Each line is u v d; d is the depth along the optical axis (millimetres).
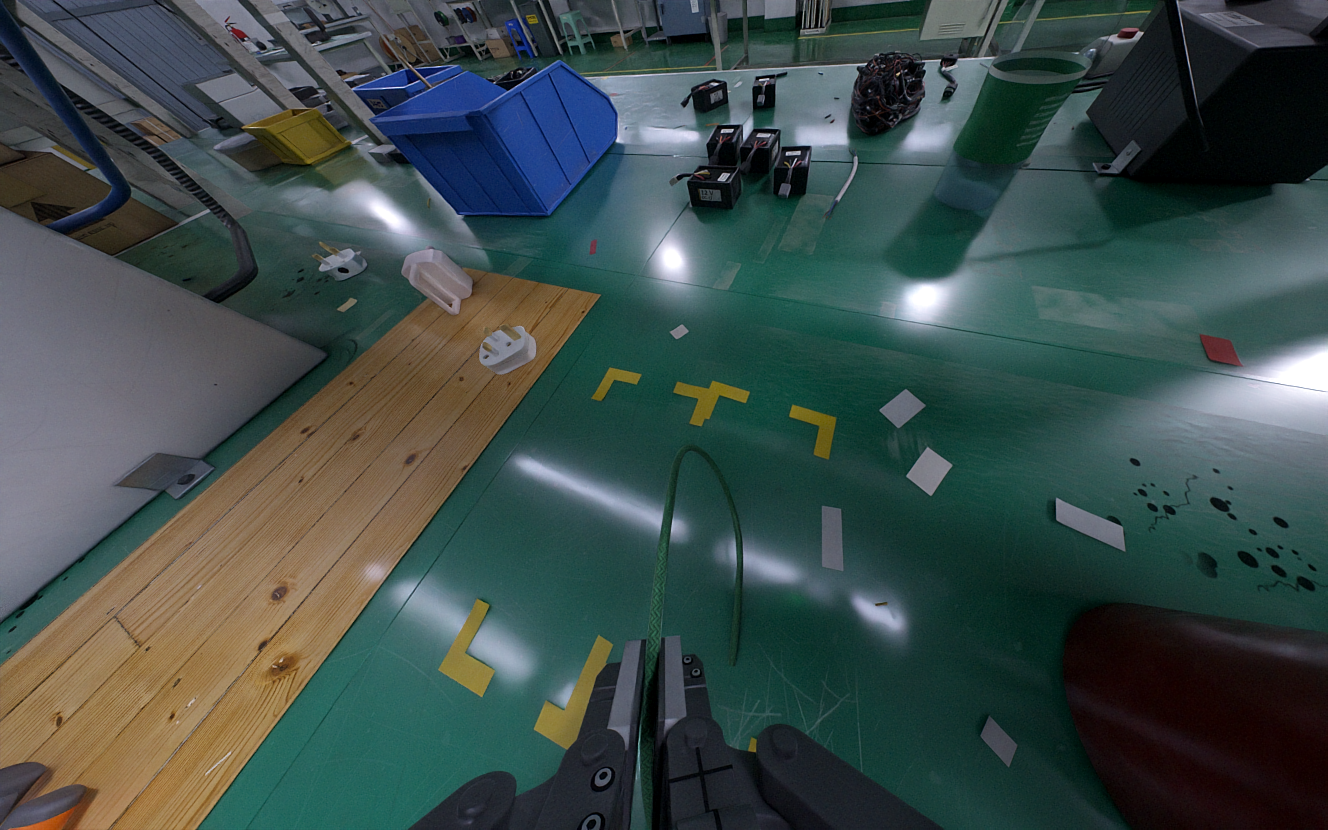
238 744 182
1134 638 140
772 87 633
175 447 289
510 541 229
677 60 4120
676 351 313
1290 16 310
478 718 177
